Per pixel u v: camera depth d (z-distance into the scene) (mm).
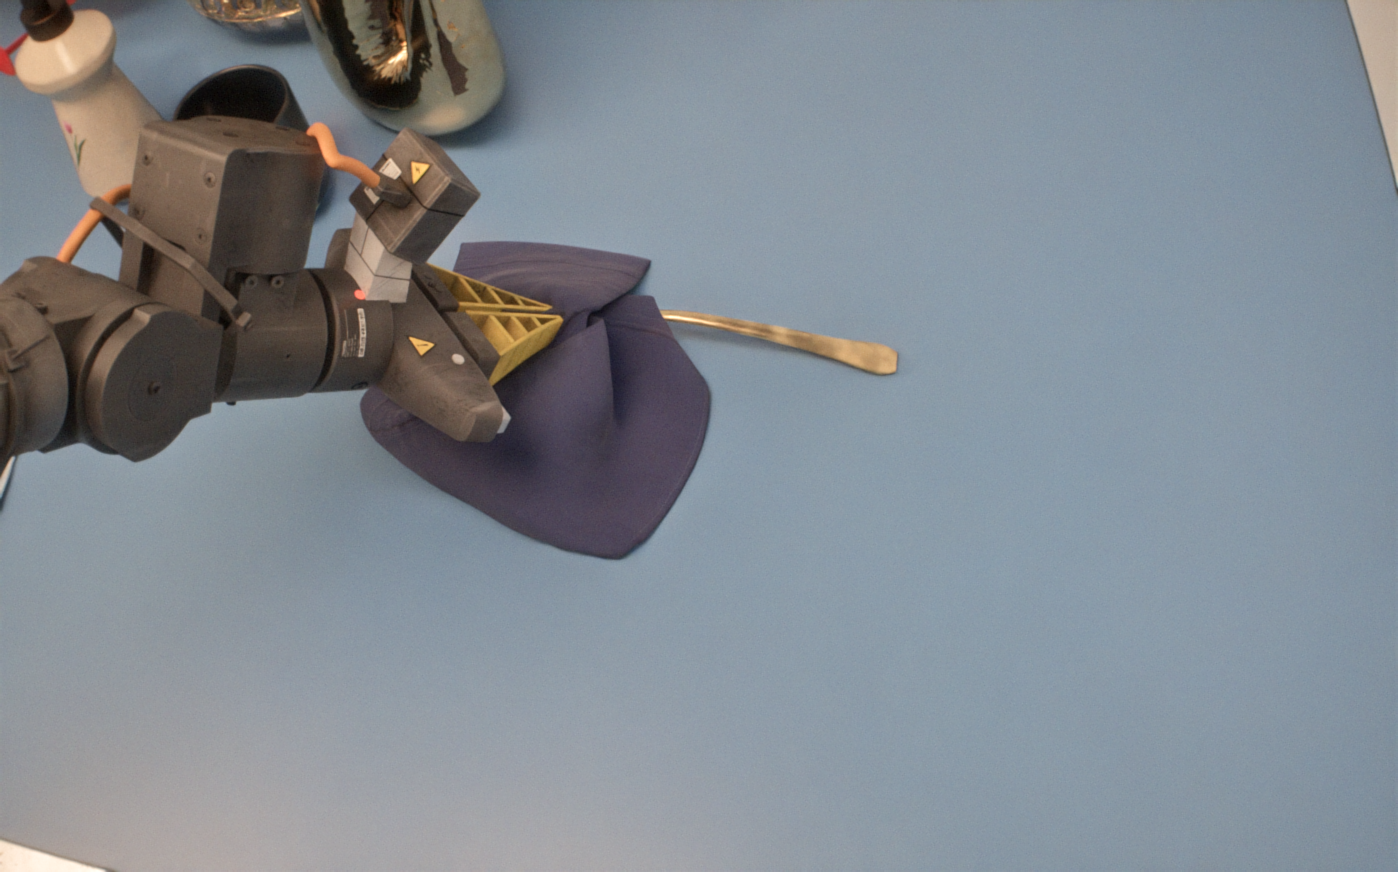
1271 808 540
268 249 462
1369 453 635
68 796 566
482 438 538
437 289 582
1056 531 621
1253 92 779
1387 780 541
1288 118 766
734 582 616
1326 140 755
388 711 587
